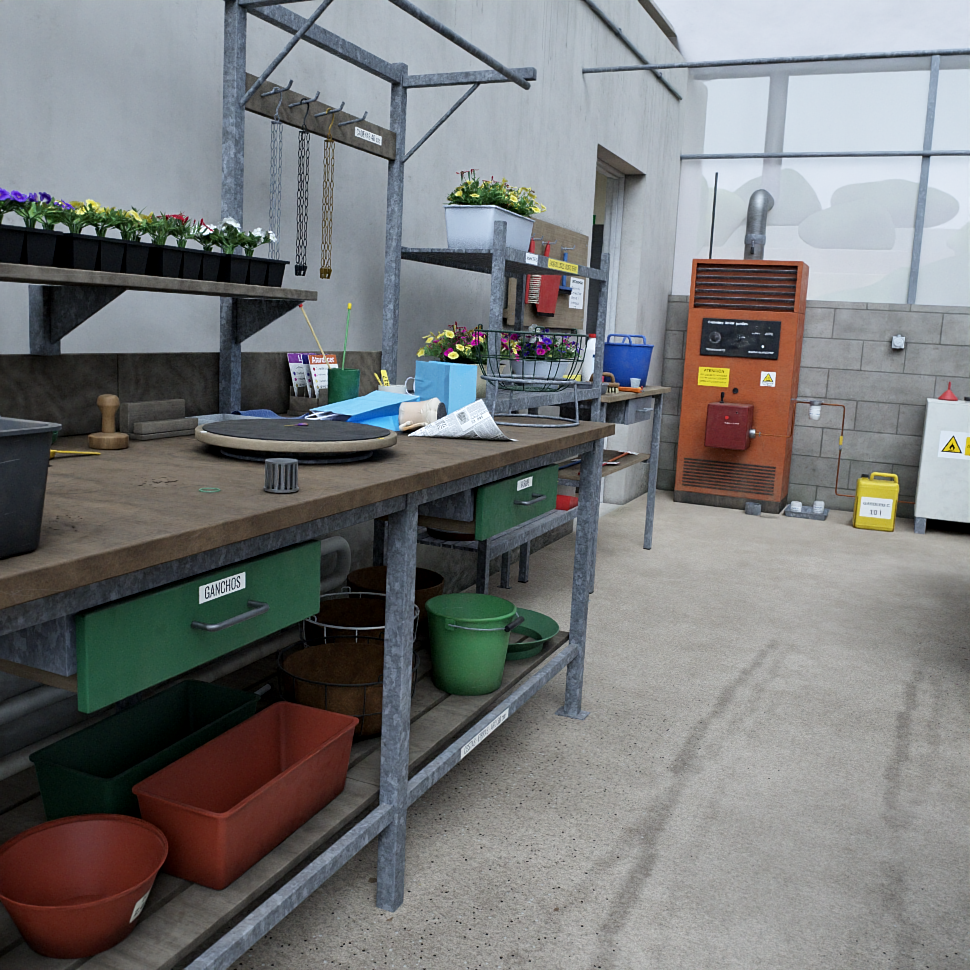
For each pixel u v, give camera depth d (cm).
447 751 199.7
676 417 680.7
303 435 166.6
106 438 167.9
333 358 250.2
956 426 559.5
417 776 187.9
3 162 181.4
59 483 134.3
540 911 182.1
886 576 463.5
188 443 182.1
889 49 600.0
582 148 478.3
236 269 193.9
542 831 211.8
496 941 172.4
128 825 141.8
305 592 139.4
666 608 391.2
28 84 184.3
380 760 189.8
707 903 187.1
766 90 637.4
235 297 217.1
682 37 622.2
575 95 461.2
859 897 191.0
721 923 180.7
